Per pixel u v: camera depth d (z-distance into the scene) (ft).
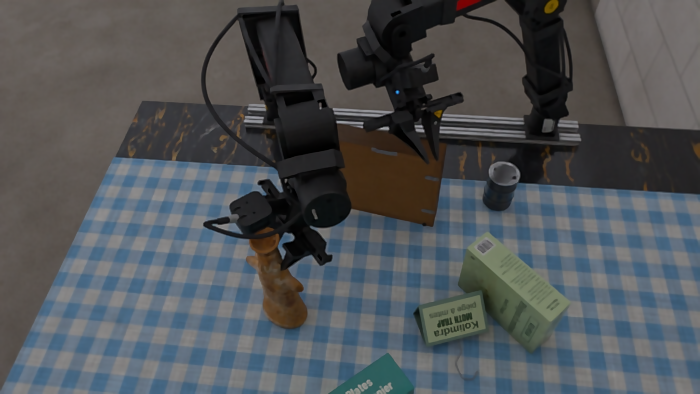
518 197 3.671
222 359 3.095
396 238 3.521
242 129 4.159
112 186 3.876
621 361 2.993
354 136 3.171
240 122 4.204
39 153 7.550
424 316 2.995
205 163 3.967
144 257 3.516
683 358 2.988
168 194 3.812
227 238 3.576
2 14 9.545
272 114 4.014
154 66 8.543
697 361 2.975
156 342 3.171
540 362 3.008
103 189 3.863
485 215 3.597
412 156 3.077
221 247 3.536
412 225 3.575
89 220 3.709
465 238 3.499
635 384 2.917
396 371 2.252
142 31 9.087
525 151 3.912
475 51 8.432
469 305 3.023
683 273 3.289
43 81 8.444
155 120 4.256
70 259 3.531
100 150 7.535
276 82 2.307
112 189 3.860
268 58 2.493
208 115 4.264
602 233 3.478
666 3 6.400
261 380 3.015
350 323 3.190
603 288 3.253
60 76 8.497
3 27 9.318
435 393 2.934
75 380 3.059
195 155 4.023
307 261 3.448
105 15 9.398
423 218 3.514
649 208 3.575
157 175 3.919
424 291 3.291
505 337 3.101
